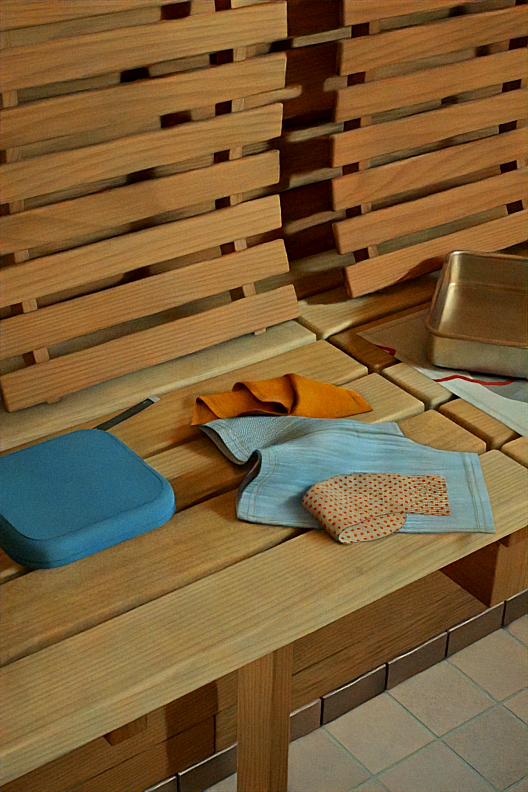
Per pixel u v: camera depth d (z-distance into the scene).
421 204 1.700
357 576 1.200
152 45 1.358
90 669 1.088
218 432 1.363
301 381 1.460
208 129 1.453
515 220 1.794
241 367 1.543
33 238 1.380
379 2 1.519
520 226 1.799
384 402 1.463
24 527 1.212
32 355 1.425
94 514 1.231
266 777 2.052
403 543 1.243
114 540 1.228
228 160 1.504
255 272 1.564
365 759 2.265
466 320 1.630
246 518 1.266
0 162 1.341
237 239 1.544
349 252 1.643
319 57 1.610
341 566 1.212
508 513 1.298
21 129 1.309
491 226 1.770
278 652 1.914
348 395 1.468
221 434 1.362
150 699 1.088
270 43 1.604
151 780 2.104
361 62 1.543
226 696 2.127
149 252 1.475
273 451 1.276
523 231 1.801
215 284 1.534
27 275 1.392
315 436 1.319
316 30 1.589
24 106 1.301
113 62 1.338
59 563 1.200
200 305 1.657
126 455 1.317
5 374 1.396
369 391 1.483
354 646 2.287
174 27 1.366
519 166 1.804
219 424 1.374
